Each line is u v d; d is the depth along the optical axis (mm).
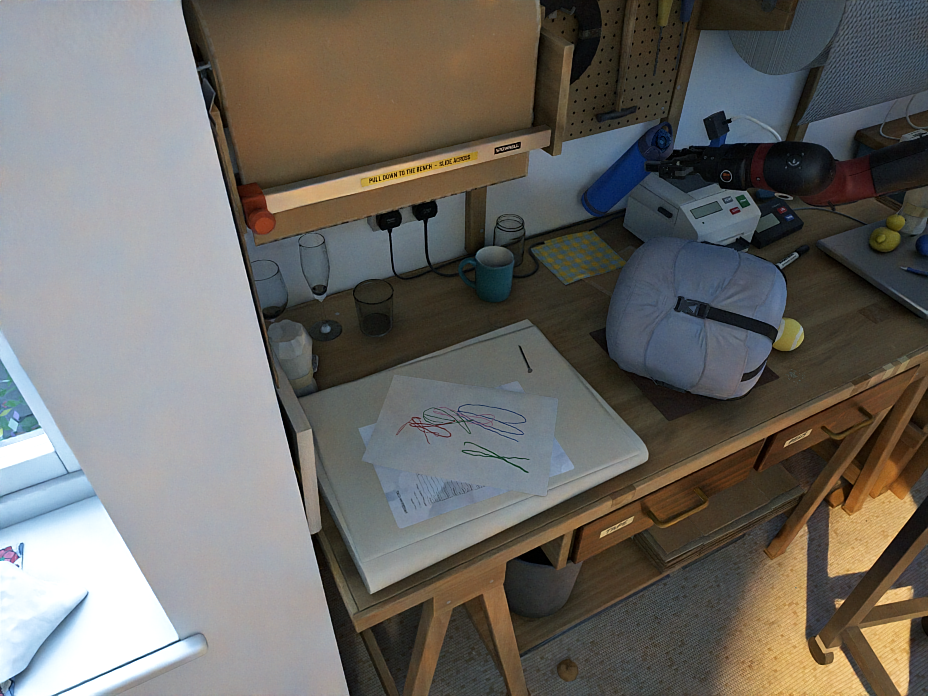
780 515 2150
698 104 1717
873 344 1416
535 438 1157
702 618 1904
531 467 1113
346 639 1849
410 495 1071
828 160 1213
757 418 1265
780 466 1922
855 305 1508
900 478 2152
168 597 884
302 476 886
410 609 1912
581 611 1690
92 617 969
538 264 1595
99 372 638
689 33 1527
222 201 593
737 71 1710
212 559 879
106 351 628
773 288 1135
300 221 1091
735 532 1832
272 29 915
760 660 1822
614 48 1451
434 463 1115
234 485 815
